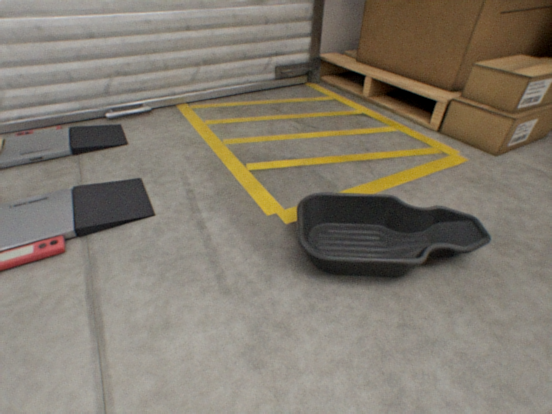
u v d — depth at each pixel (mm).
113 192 867
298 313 582
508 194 879
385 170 983
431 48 1217
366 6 1430
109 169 994
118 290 623
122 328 558
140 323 566
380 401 464
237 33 1414
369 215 765
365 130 1213
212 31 1366
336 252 697
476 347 529
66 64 1195
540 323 565
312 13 1523
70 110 1276
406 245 701
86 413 452
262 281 642
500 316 576
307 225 744
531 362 510
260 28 1451
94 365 506
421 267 669
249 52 1485
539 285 631
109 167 1004
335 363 508
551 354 521
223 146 1110
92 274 656
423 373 495
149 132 1212
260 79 1585
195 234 753
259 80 1585
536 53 1306
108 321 569
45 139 1107
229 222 788
